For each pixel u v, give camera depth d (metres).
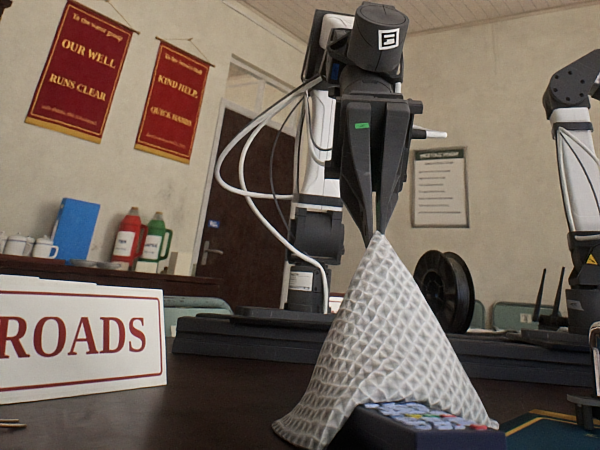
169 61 3.864
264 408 0.427
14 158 2.862
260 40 4.803
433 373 0.355
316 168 0.828
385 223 0.451
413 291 0.403
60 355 0.418
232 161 4.221
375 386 0.330
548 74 4.190
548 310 3.490
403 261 4.143
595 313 0.777
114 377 0.446
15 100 2.924
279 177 4.661
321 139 0.843
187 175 3.817
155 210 3.537
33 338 0.408
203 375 0.552
